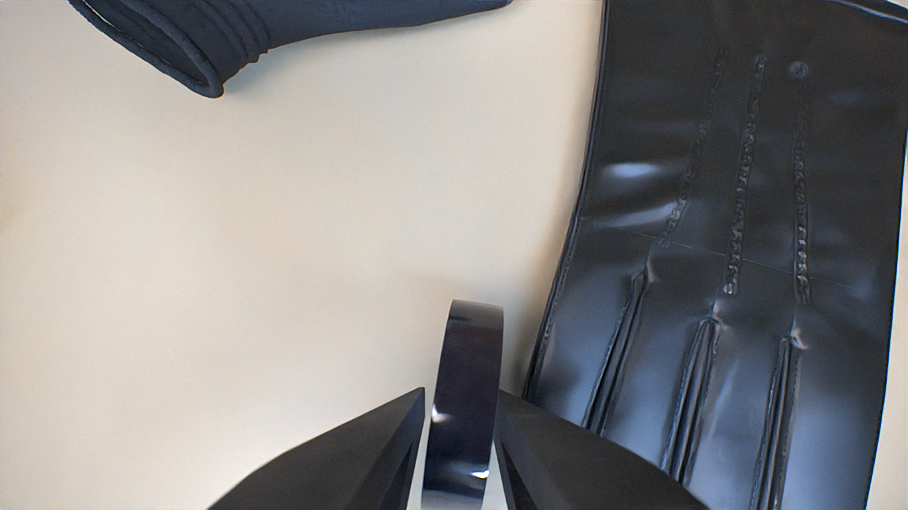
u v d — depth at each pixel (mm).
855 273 155
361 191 182
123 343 169
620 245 159
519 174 183
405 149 186
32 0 201
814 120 169
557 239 177
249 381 166
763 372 150
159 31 172
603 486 74
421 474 159
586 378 151
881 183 163
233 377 167
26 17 199
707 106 170
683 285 156
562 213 180
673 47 176
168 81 193
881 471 159
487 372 112
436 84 192
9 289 174
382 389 166
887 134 167
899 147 167
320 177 183
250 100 191
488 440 108
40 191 182
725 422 148
